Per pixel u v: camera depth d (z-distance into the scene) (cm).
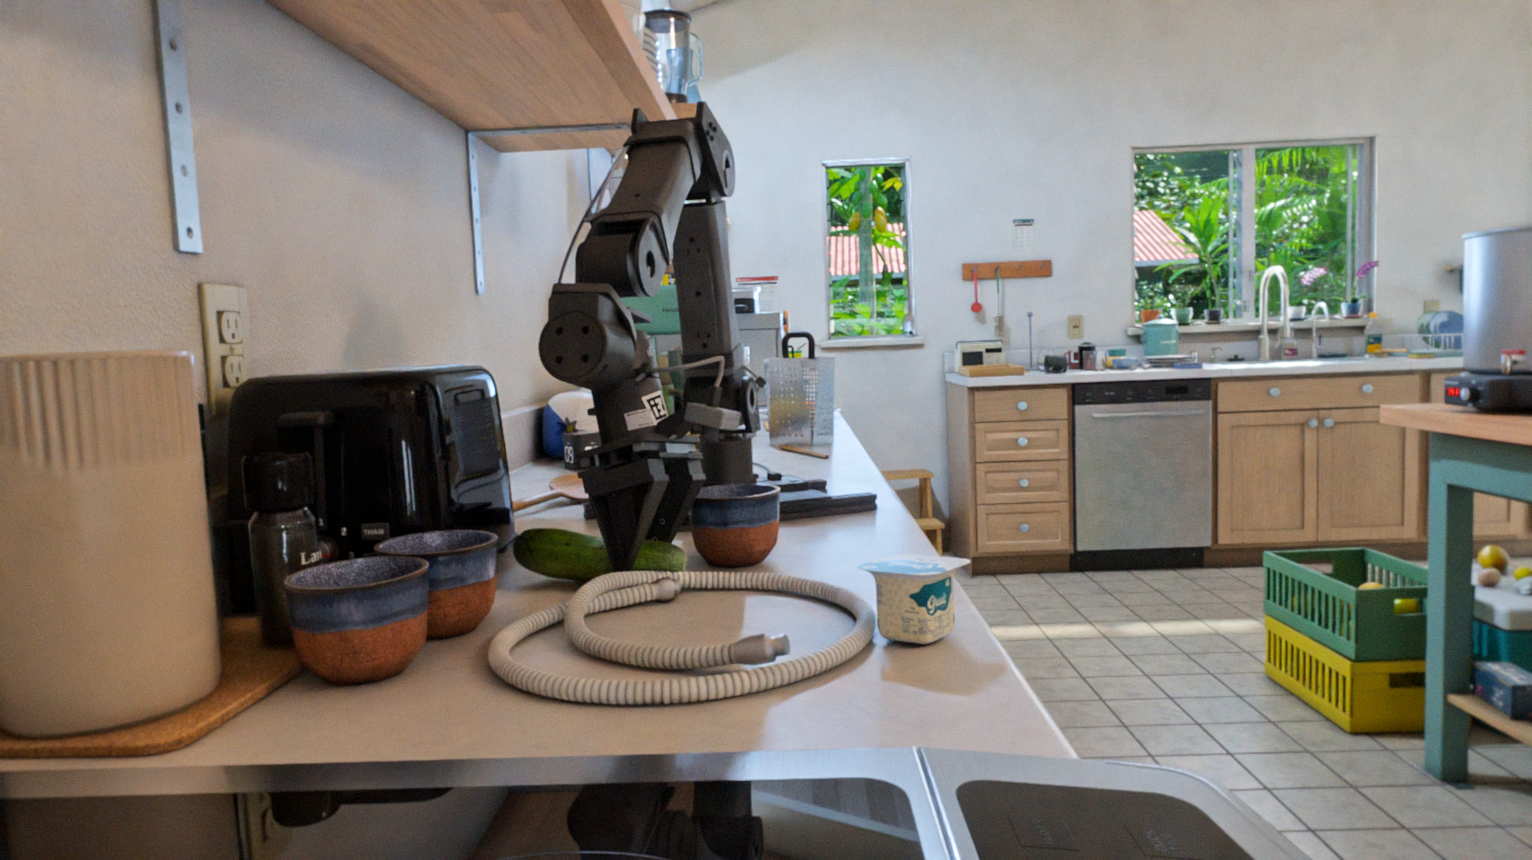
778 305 506.7
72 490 53.6
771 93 497.6
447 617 71.8
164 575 56.8
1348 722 268.7
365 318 119.2
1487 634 266.7
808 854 38.5
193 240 84.2
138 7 78.9
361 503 80.6
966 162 497.5
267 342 96.5
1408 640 266.1
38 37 68.0
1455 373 438.3
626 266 86.7
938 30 492.2
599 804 43.4
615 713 57.2
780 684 60.1
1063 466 447.6
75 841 42.0
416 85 131.8
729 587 84.3
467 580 72.2
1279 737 269.3
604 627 74.8
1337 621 274.0
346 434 80.6
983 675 61.0
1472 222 492.0
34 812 44.9
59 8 70.2
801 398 192.3
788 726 54.2
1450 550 234.8
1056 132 494.7
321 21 105.1
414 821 42.5
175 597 57.4
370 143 122.6
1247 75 489.3
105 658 54.7
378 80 125.8
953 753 47.7
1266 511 447.2
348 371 83.7
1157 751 263.7
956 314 504.3
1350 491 445.1
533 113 150.2
